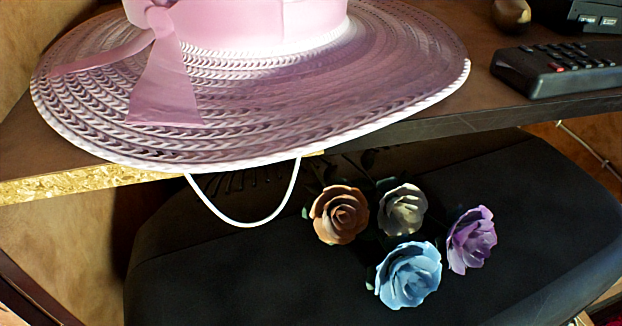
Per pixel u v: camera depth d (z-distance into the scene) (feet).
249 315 0.879
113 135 0.642
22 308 0.766
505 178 1.254
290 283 0.947
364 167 1.242
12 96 0.772
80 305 0.948
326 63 0.843
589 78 0.748
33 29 0.886
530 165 1.308
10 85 0.766
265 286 0.941
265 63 0.816
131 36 1.009
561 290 0.911
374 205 1.046
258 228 1.092
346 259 1.003
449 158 1.354
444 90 0.698
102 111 0.697
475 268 0.972
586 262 0.968
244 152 0.607
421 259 0.866
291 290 0.931
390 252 0.907
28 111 0.751
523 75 0.742
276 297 0.916
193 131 0.662
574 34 1.124
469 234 0.922
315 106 0.665
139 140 0.636
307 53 0.842
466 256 0.964
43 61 0.860
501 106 0.735
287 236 1.067
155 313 0.880
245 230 1.086
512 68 0.769
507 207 1.146
